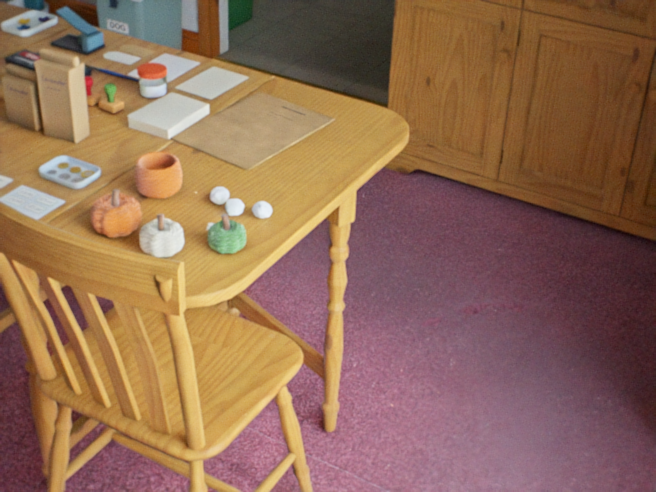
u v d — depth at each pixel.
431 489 2.376
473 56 3.259
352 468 2.422
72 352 2.042
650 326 2.925
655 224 3.211
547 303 2.997
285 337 2.107
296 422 2.181
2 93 2.276
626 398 2.664
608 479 2.421
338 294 2.285
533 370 2.745
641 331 2.904
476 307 2.963
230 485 2.363
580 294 3.043
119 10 4.063
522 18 3.115
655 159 3.116
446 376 2.712
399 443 2.497
